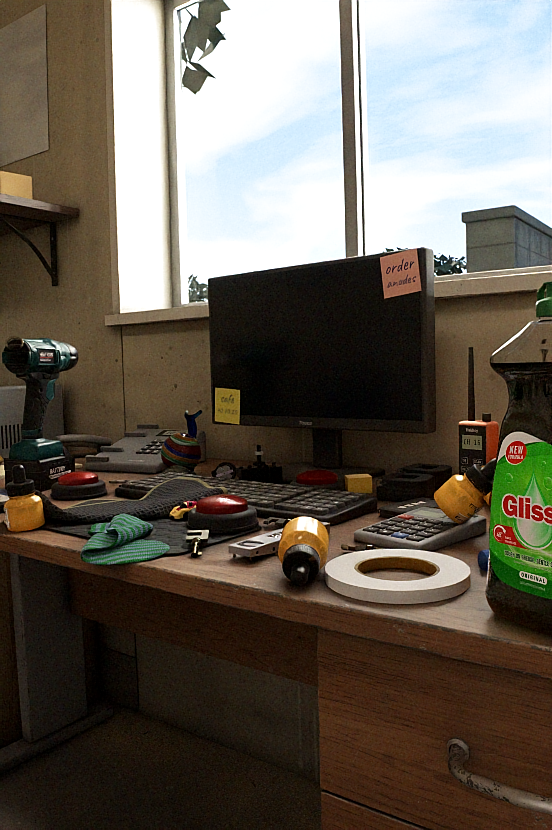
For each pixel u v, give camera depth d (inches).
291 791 59.38
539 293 21.26
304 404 50.29
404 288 44.39
